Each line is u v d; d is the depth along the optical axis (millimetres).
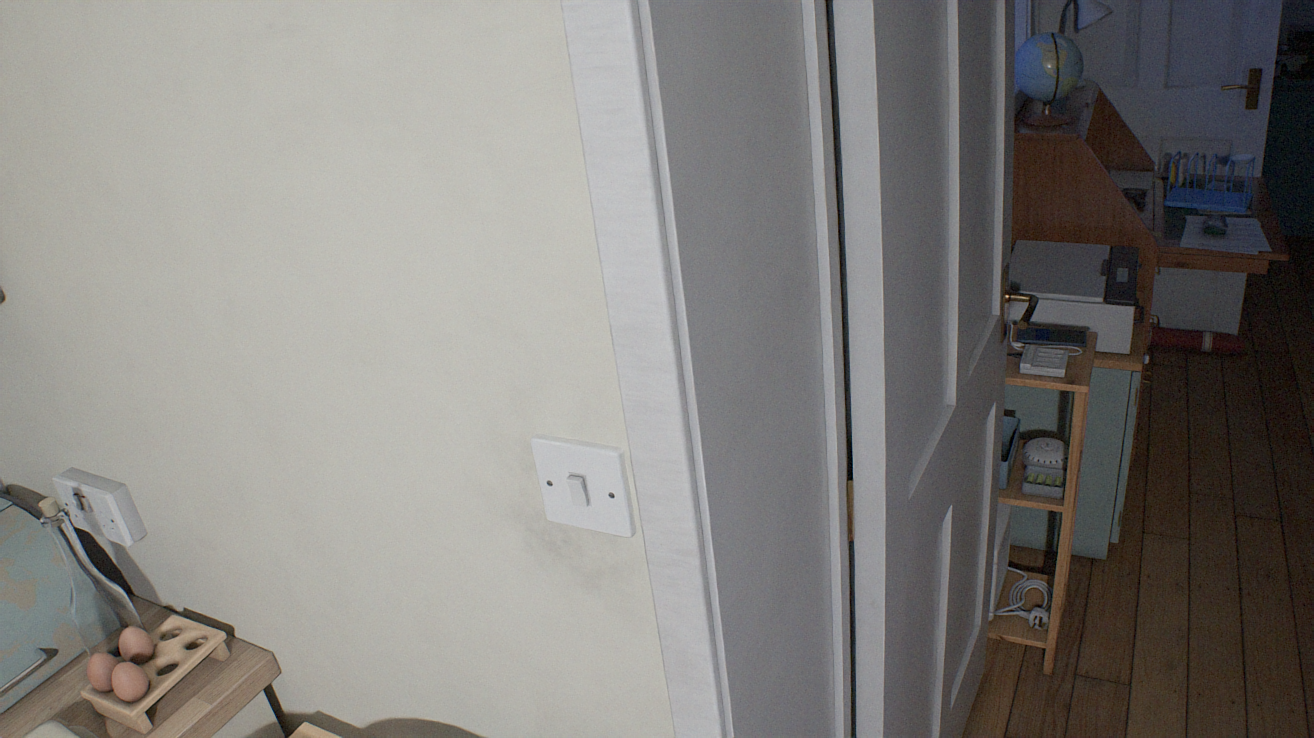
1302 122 3870
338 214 777
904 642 1306
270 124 767
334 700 1197
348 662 1128
